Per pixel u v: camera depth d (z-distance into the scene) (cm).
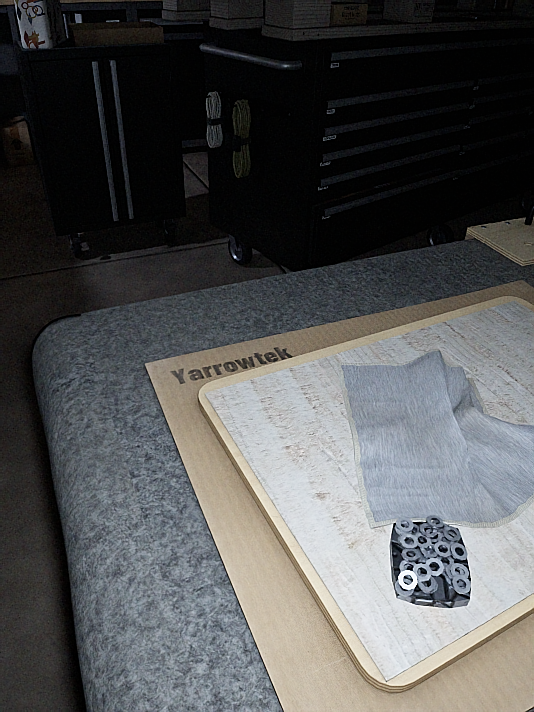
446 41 190.2
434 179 214.6
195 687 31.6
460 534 36.5
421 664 31.4
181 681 31.8
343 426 46.8
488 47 200.8
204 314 63.8
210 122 197.9
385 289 69.7
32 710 99.8
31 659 107.3
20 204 294.7
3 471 146.0
